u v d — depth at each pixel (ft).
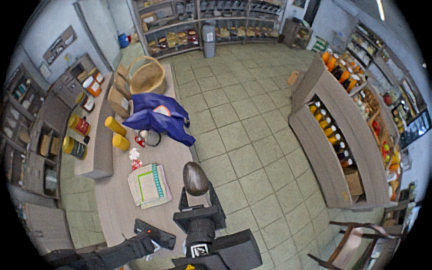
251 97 5.312
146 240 0.738
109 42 5.643
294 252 2.276
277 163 3.950
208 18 5.389
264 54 7.321
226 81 5.775
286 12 6.311
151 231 0.996
